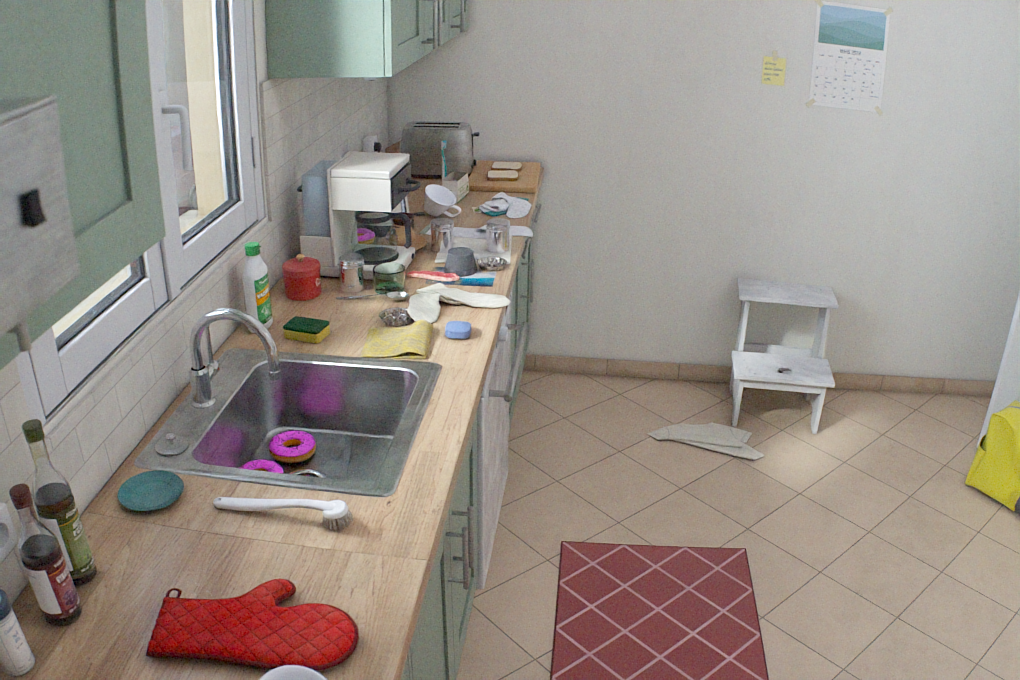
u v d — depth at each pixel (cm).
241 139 202.7
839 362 364.0
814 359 339.2
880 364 362.0
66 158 80.1
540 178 326.4
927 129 315.3
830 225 338.2
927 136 316.5
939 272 340.5
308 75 212.5
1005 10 288.8
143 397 160.2
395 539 136.8
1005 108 306.2
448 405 175.3
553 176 343.3
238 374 184.5
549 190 346.0
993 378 358.2
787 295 334.3
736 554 268.5
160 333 166.3
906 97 311.1
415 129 316.6
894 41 302.2
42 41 72.7
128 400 154.2
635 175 339.3
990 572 253.1
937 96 308.9
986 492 289.6
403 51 220.4
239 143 202.2
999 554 261.1
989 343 351.2
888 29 300.4
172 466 151.9
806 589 252.5
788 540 274.9
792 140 325.3
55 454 129.2
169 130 165.2
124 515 138.2
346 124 284.1
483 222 278.4
